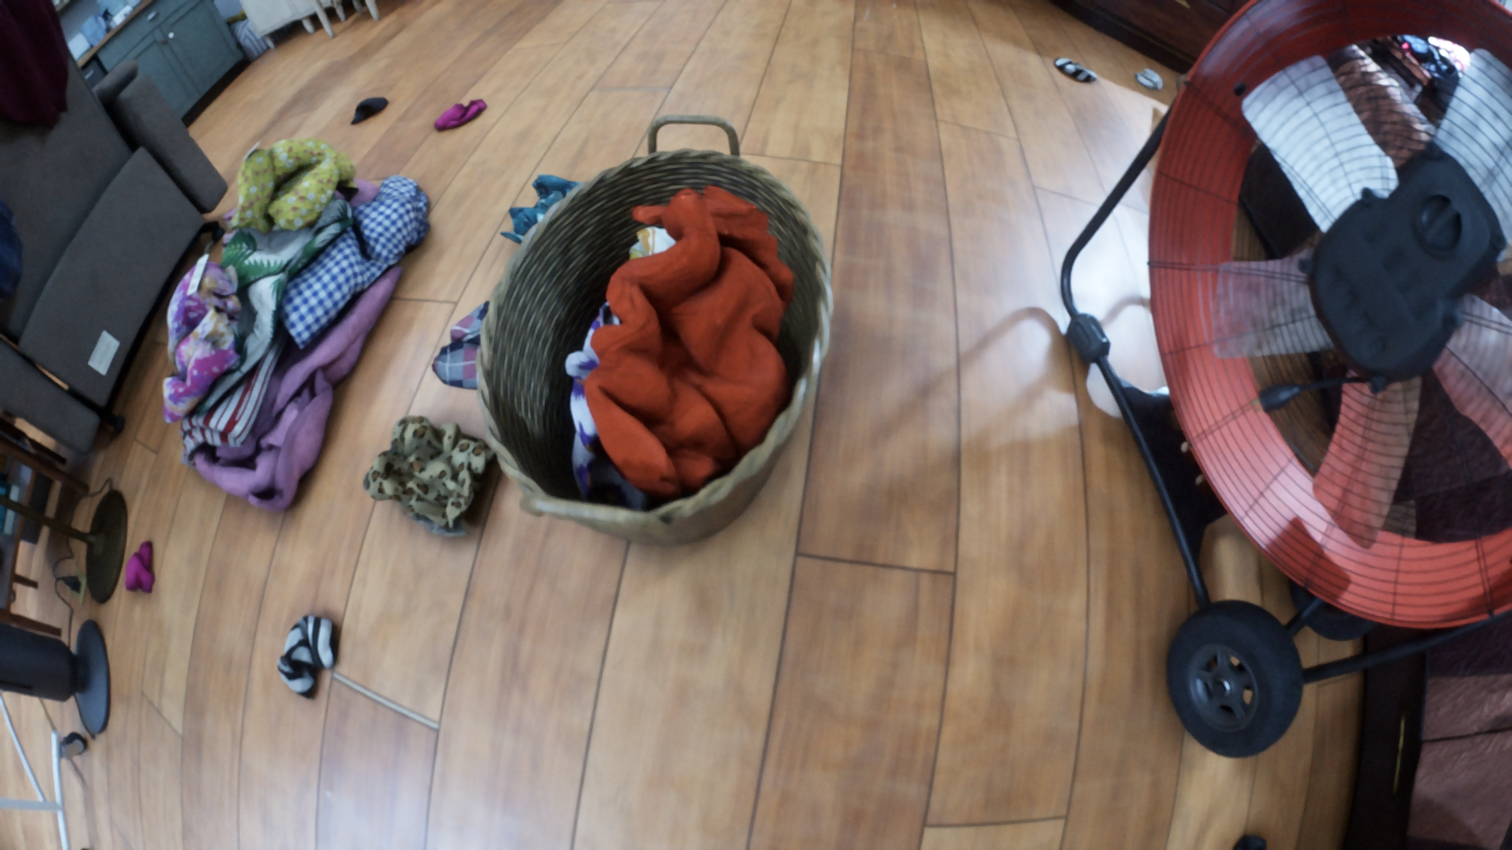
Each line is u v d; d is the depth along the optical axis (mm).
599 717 491
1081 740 472
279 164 523
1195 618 445
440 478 565
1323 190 283
